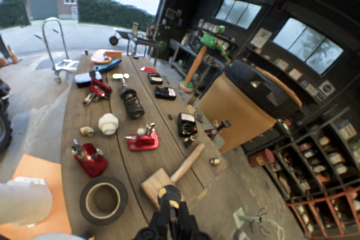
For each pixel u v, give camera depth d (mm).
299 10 678
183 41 2426
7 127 375
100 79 425
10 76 661
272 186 1308
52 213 149
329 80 671
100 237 123
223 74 997
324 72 742
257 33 1403
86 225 128
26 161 186
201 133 482
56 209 165
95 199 177
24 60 975
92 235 112
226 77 913
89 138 269
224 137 1023
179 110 539
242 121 816
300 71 1021
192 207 808
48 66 1201
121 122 357
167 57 3386
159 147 350
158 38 2762
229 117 887
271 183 1352
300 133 1162
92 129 275
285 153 1258
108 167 242
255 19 1327
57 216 153
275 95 606
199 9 2234
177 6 2142
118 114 375
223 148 1165
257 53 1393
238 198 1002
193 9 2376
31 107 705
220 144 863
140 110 362
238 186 1130
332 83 640
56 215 153
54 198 183
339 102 587
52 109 851
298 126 1186
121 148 295
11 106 535
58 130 765
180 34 2973
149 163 298
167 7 2072
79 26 3748
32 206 100
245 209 910
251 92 683
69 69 1064
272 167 1405
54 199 181
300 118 1148
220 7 1849
